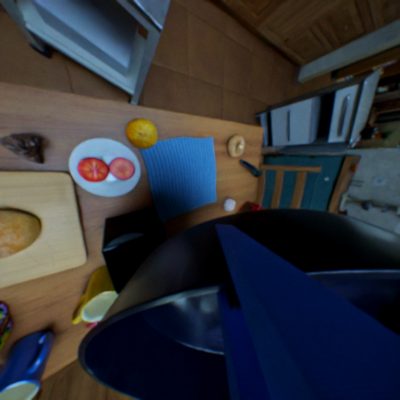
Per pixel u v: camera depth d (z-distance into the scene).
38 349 0.295
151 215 0.345
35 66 0.645
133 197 0.360
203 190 0.489
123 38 0.568
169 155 0.382
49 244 0.273
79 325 0.372
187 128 0.392
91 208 0.314
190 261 0.067
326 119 1.326
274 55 1.493
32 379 0.261
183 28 0.942
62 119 0.251
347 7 0.995
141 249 0.266
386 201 1.302
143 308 0.056
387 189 1.285
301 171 0.756
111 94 0.825
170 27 0.899
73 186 0.274
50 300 0.318
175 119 0.366
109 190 0.312
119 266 0.251
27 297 0.293
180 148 0.395
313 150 1.327
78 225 0.291
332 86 1.153
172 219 0.449
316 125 1.235
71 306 0.347
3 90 0.208
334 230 0.065
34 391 0.269
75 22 0.488
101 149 0.284
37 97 0.228
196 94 1.121
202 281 0.052
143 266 0.100
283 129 1.391
